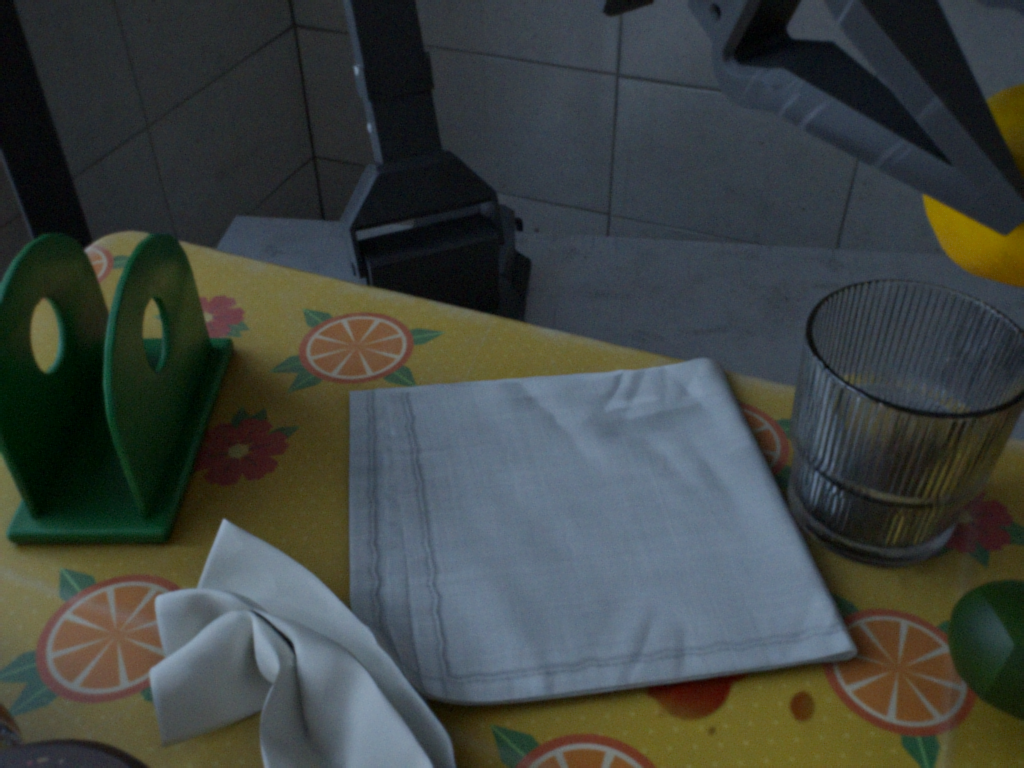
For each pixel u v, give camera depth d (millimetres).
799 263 894
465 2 1325
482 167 1472
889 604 400
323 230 946
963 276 875
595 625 388
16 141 946
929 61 208
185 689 354
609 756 353
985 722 361
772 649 379
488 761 352
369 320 543
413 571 410
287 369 514
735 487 440
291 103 1488
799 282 872
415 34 635
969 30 1117
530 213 1489
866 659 381
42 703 372
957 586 406
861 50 212
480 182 669
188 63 1259
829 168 1273
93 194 1162
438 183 658
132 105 1185
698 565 410
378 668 367
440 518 431
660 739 358
